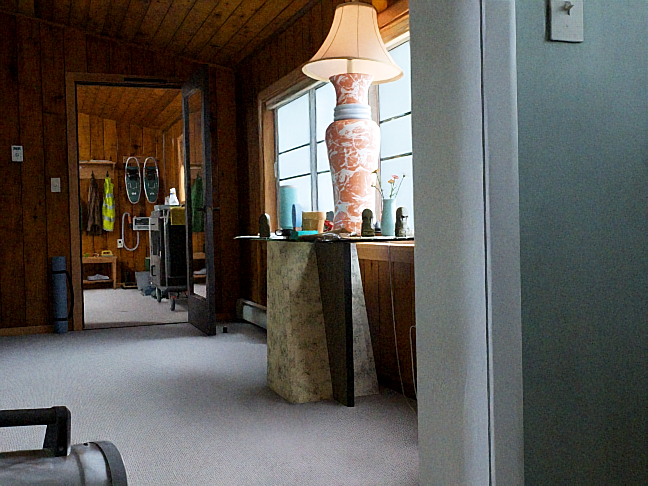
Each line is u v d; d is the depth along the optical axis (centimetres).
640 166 132.0
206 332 545.8
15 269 572.1
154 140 1024.5
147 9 511.4
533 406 124.2
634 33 131.1
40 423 160.4
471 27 121.8
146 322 629.5
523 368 123.3
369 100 395.5
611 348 130.1
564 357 126.4
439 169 133.3
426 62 136.5
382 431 284.9
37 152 576.8
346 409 319.8
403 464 245.7
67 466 158.6
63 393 365.0
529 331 123.7
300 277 349.6
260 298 579.4
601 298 129.1
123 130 1009.1
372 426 292.2
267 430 290.3
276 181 560.2
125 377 400.2
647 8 132.2
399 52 370.2
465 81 124.1
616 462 130.8
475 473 125.0
